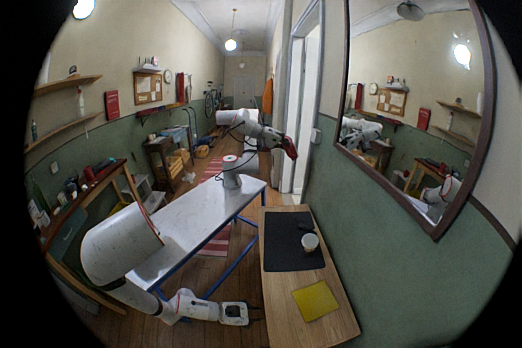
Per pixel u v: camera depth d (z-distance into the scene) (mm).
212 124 4800
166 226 598
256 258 1130
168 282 705
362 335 199
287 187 2037
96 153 621
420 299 109
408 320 97
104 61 449
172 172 1764
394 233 273
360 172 451
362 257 379
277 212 840
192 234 599
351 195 497
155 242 184
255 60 5536
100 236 94
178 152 2151
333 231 606
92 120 526
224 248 1177
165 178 1730
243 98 6242
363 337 188
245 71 5703
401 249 235
